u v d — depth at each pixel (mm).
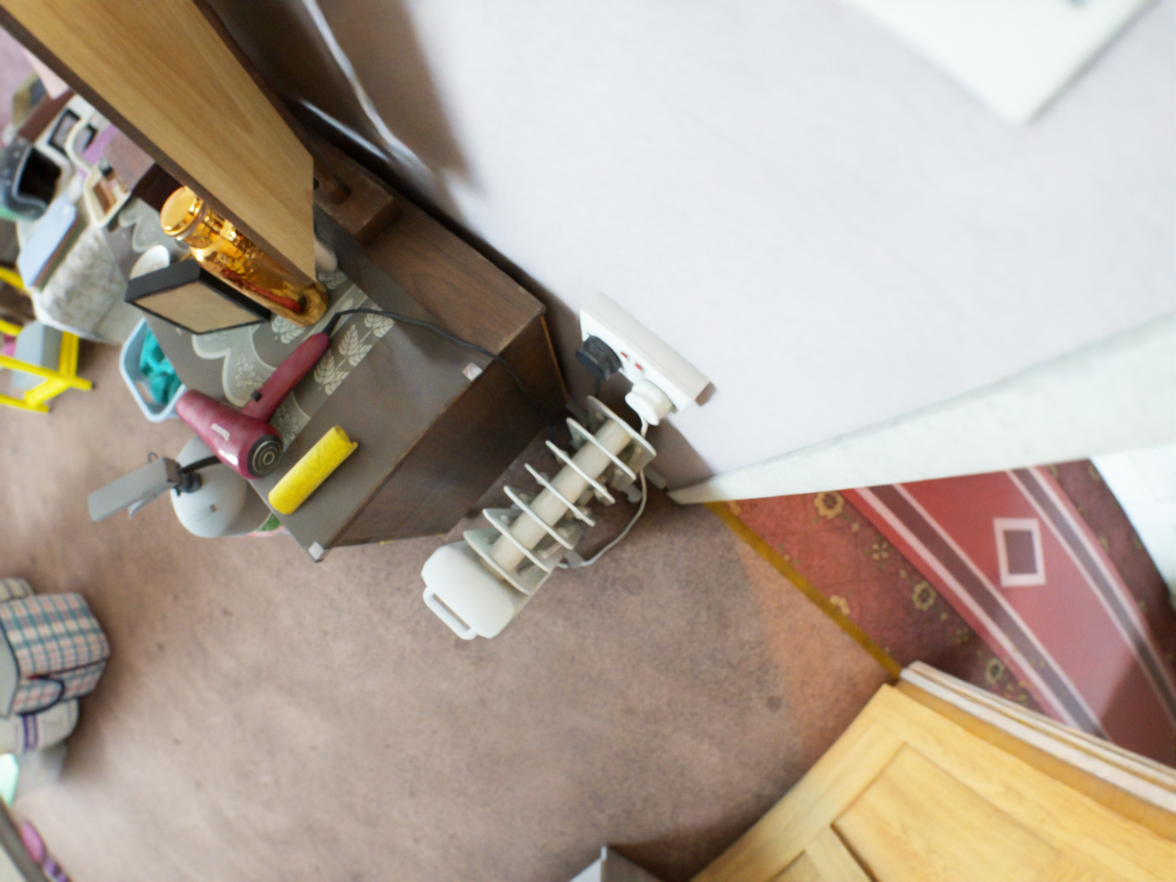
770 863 934
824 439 366
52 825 1081
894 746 944
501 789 1162
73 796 1118
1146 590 1154
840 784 992
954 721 875
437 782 1167
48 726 997
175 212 323
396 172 612
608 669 1210
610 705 1195
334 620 1241
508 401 778
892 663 1179
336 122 591
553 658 1218
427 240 599
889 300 196
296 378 541
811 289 236
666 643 1216
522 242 509
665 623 1224
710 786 1150
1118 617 1144
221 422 492
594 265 426
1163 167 59
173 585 1261
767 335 310
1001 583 1194
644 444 676
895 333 210
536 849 1130
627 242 345
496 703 1202
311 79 486
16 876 849
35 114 886
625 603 1235
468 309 582
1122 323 101
